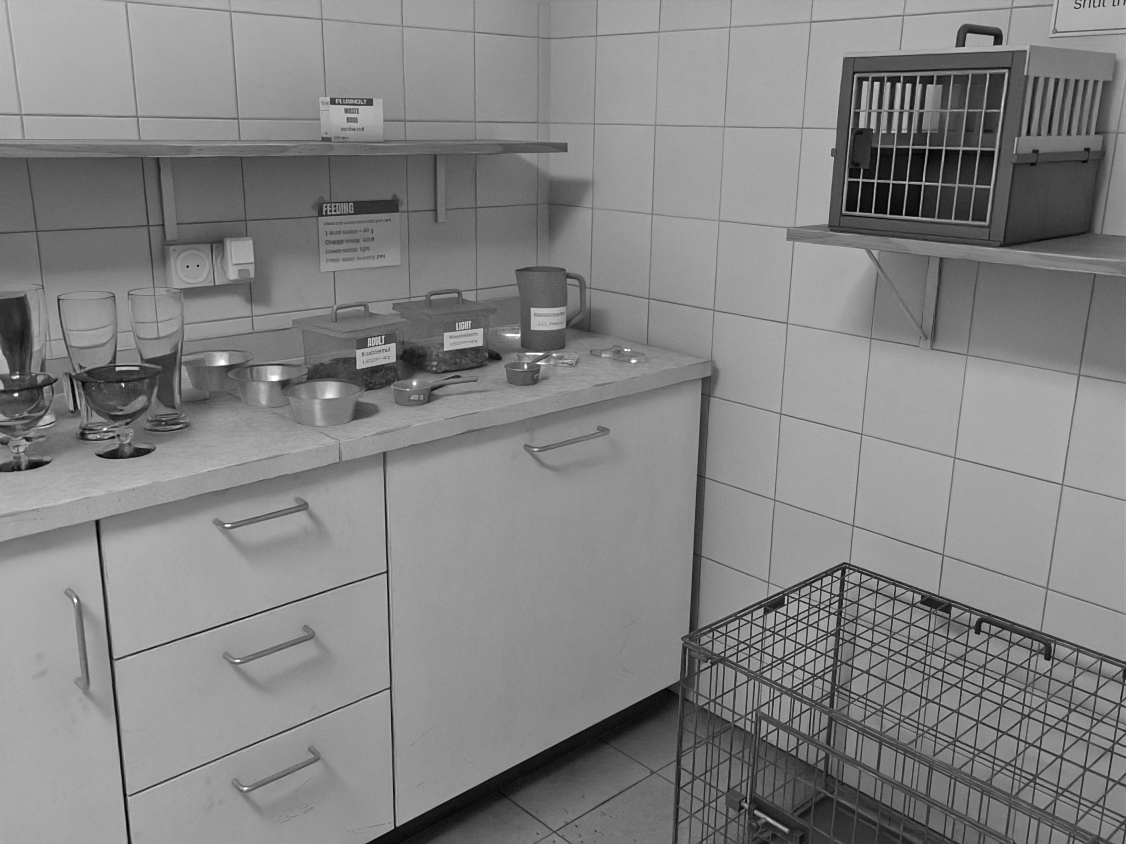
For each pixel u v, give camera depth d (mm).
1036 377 1883
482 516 2010
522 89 2596
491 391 2057
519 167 2640
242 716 1739
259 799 1797
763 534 2398
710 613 2562
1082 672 1740
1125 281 1750
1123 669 1755
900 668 2194
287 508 1676
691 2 2292
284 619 1755
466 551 2001
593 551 2250
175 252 2063
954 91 1903
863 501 2189
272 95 2163
